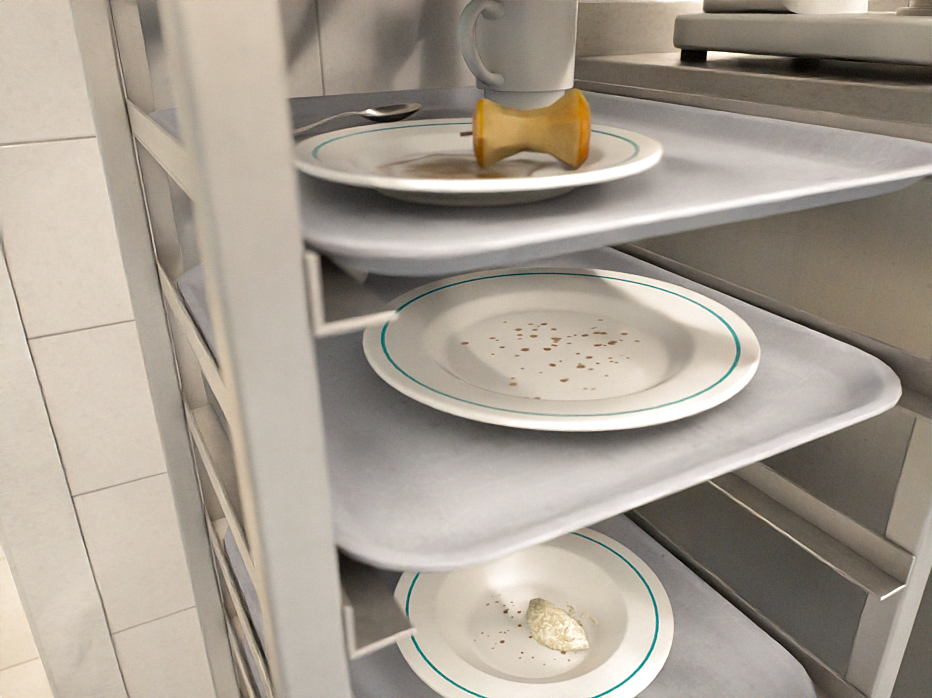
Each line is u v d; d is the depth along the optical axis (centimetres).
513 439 41.3
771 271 69.0
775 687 57.3
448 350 50.1
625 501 33.6
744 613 63.2
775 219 67.4
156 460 84.0
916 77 61.8
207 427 68.6
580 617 61.6
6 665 119.0
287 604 25.5
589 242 28.9
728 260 73.3
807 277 65.7
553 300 56.8
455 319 53.7
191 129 19.1
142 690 94.2
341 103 65.5
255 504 23.6
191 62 18.2
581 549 67.5
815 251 64.4
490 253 26.4
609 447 40.4
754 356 44.8
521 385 45.4
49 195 69.6
